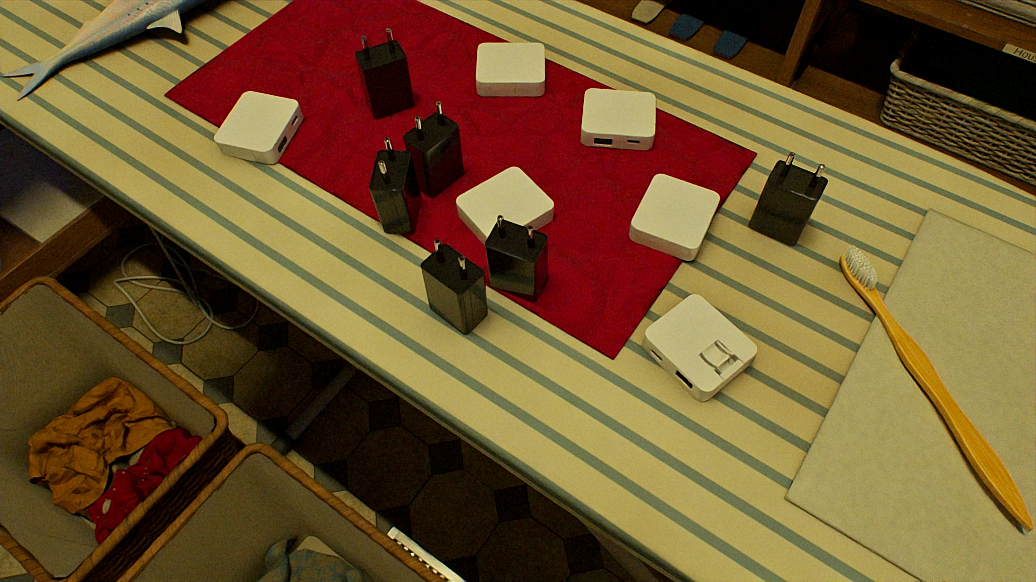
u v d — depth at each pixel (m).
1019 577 0.368
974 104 1.449
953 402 0.410
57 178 1.433
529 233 0.413
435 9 0.627
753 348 0.427
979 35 1.321
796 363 0.438
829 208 0.504
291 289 0.471
